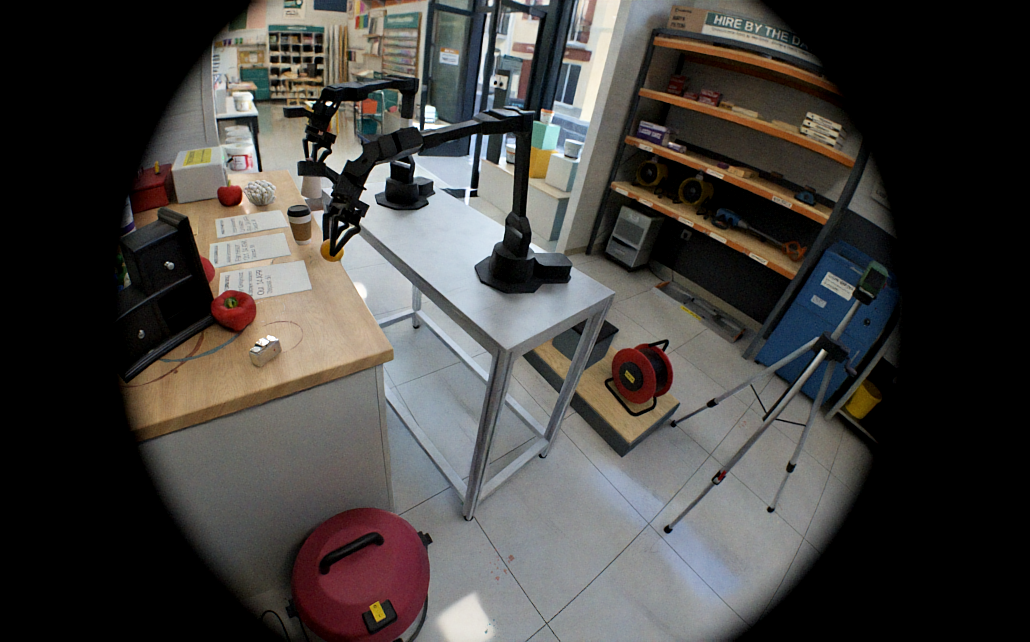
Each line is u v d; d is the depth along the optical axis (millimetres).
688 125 2891
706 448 1760
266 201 1137
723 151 2722
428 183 1457
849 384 2251
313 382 636
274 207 1159
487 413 931
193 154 1143
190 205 1080
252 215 1079
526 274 989
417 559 792
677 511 1449
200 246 889
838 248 2069
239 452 621
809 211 1943
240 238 958
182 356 587
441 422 1635
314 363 645
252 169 3522
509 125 725
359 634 640
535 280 1029
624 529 1356
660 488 1534
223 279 788
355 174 641
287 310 749
